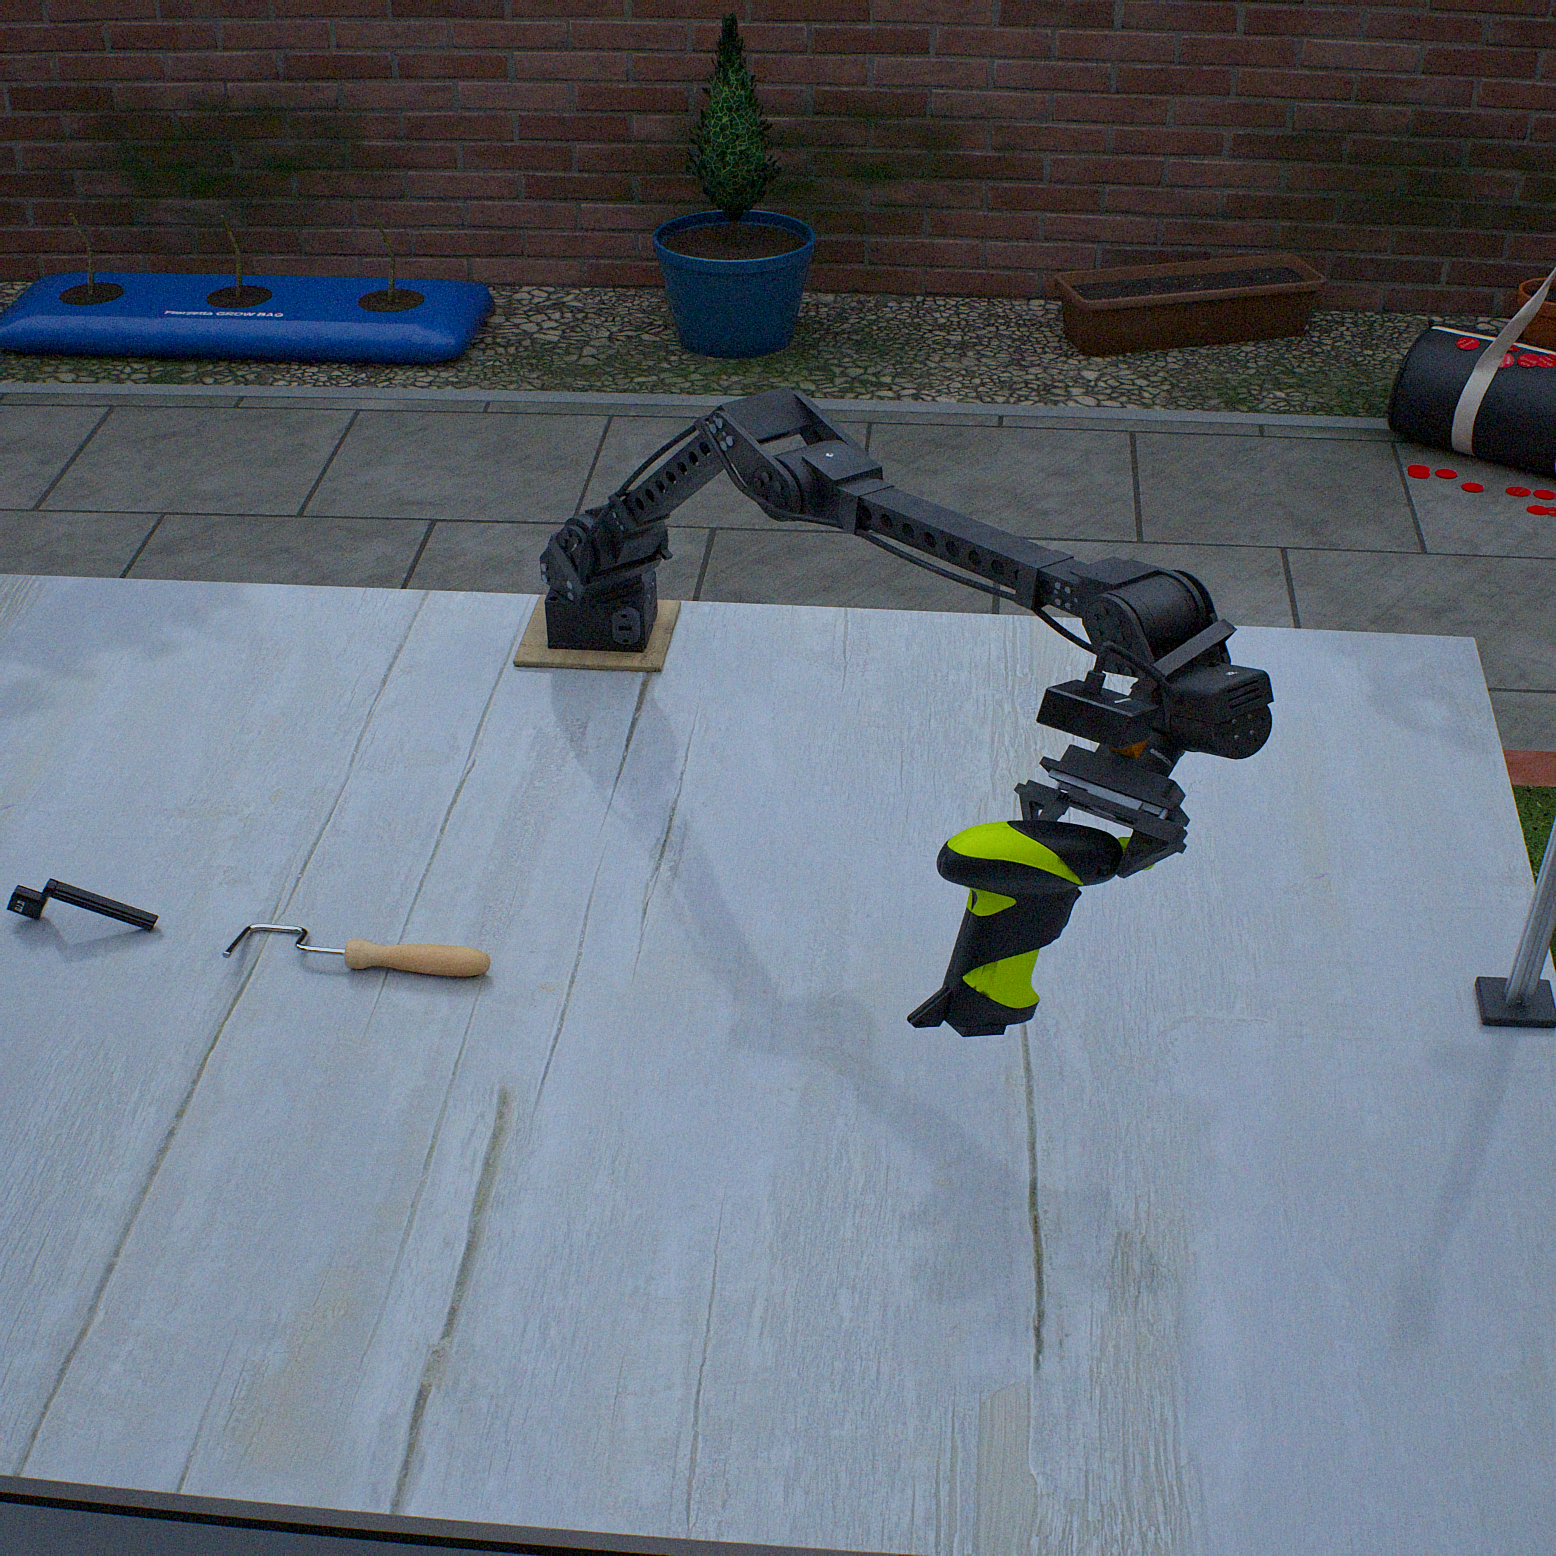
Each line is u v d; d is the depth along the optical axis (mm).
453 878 2155
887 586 3898
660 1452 1600
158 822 2228
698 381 4568
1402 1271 1740
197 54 4650
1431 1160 1841
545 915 2109
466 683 2434
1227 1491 1568
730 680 2438
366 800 2258
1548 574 3937
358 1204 1803
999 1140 1865
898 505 1949
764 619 2541
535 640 2490
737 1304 1718
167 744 2340
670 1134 1871
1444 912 2109
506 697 2411
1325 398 4512
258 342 4611
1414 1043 1959
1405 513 4118
